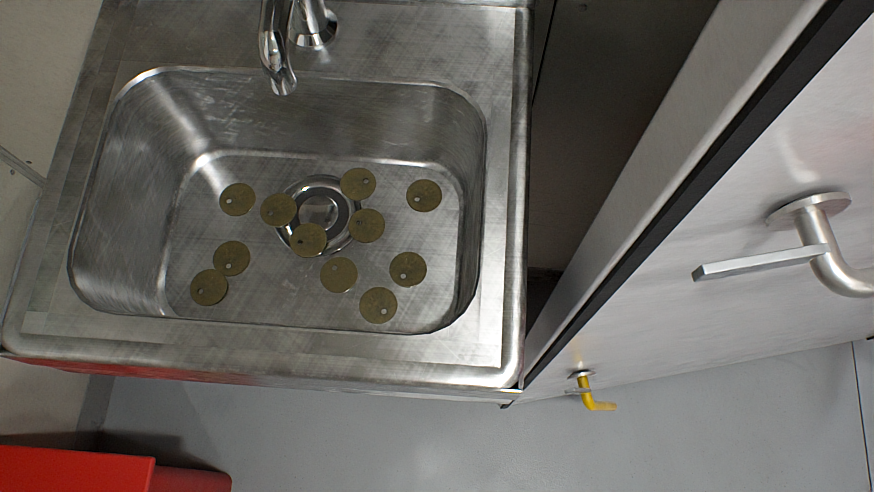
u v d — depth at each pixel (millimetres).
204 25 571
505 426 1324
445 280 624
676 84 274
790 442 1318
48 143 942
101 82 550
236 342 475
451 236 640
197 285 617
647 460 1304
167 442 1305
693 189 291
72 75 763
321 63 558
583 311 510
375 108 591
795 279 567
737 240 405
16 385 1046
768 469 1300
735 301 619
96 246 528
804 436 1322
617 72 687
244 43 565
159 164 617
